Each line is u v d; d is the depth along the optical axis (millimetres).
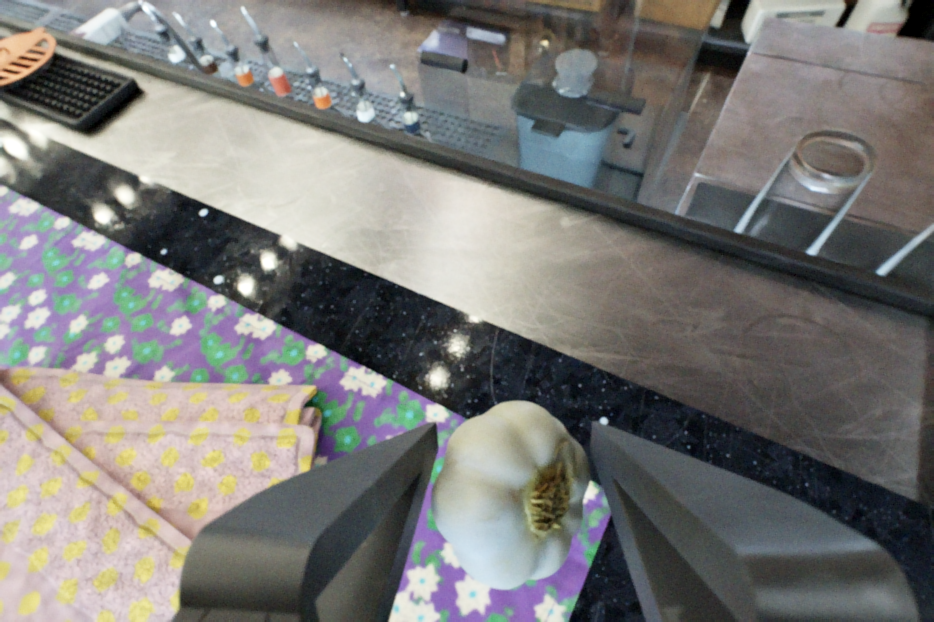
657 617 95
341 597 102
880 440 267
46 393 294
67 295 366
